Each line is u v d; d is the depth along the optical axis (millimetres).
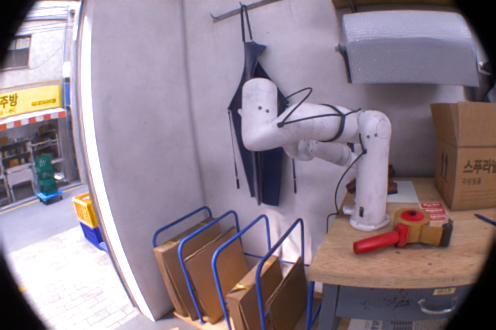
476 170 440
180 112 1445
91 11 857
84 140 1034
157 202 1287
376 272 388
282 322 928
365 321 622
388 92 897
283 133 494
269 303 875
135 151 1168
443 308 309
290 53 1104
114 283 1531
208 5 1285
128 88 1113
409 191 744
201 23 1342
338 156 765
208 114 1455
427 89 785
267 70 1191
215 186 1546
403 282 346
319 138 523
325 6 942
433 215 524
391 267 387
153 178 1270
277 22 1095
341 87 1013
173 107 1395
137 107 1171
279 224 1348
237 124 1353
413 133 869
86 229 2189
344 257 472
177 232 1405
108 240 1129
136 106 1165
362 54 659
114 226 1037
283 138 501
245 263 1439
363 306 432
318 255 503
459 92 687
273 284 1155
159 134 1308
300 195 1242
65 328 875
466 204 471
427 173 857
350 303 450
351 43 658
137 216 1163
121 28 1020
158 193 1297
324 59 1023
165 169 1346
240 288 986
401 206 647
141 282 1131
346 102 1017
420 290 348
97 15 872
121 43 1038
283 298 967
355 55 673
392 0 718
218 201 1560
